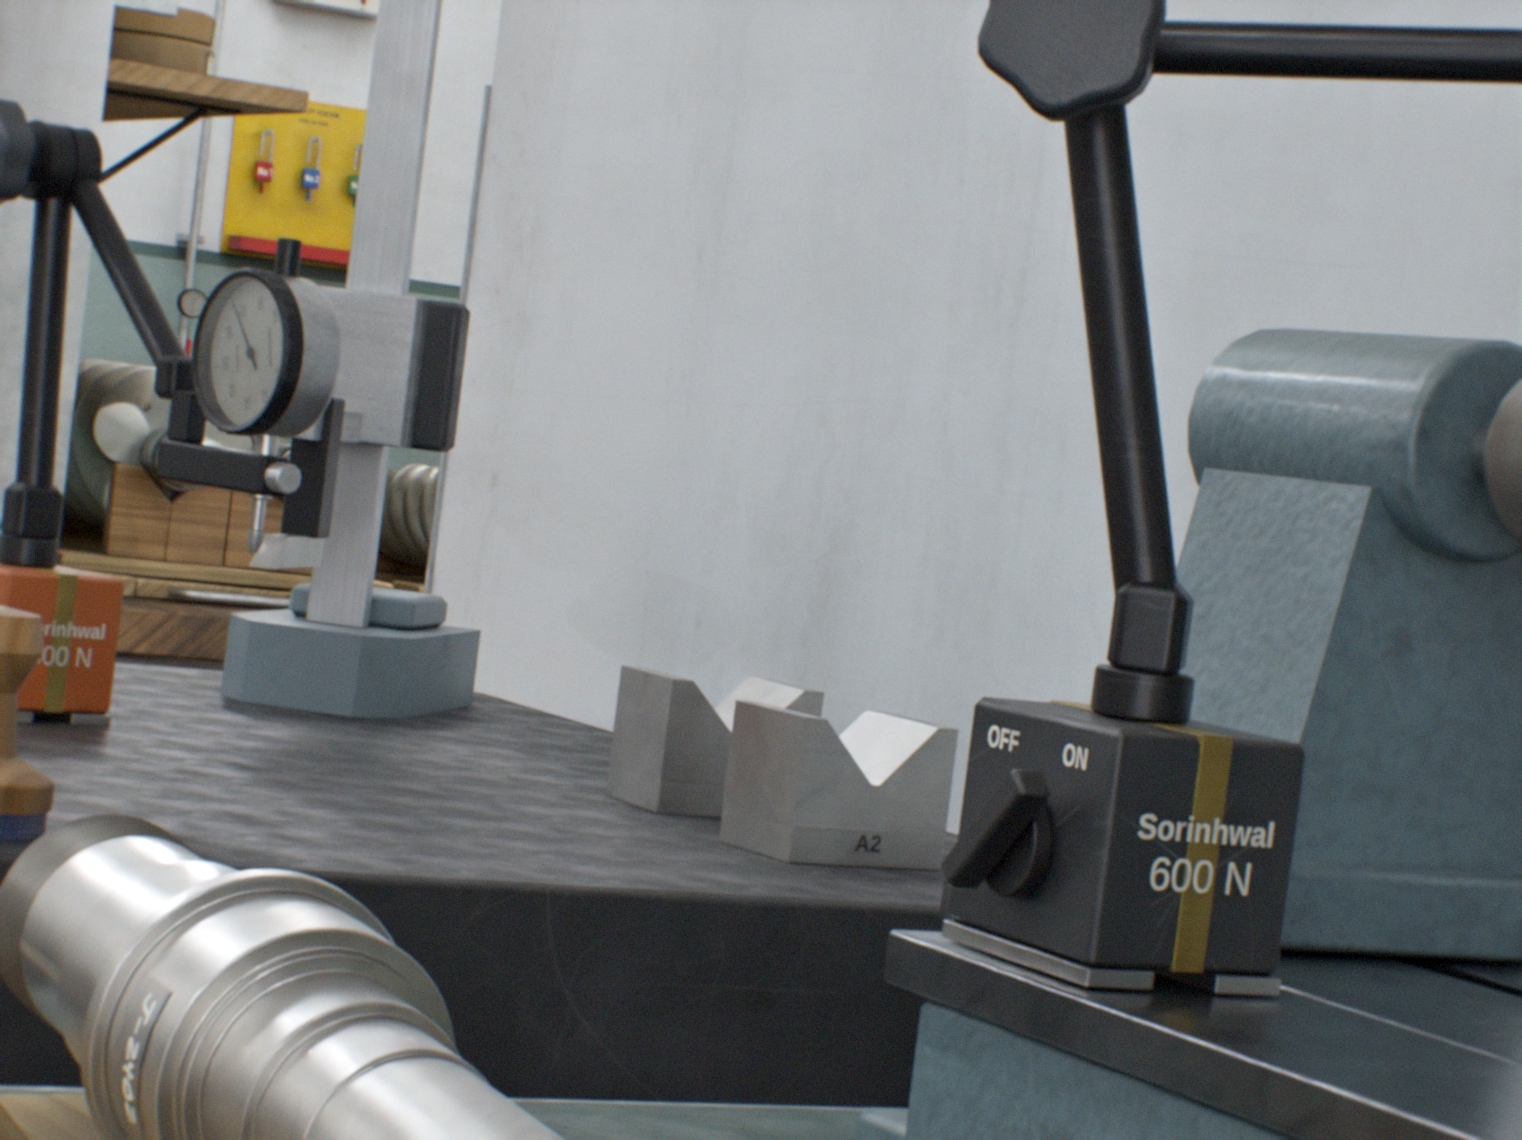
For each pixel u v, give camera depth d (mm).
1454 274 1240
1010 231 1487
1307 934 889
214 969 680
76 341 3096
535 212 1890
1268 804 804
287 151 8258
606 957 1095
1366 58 809
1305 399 927
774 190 1666
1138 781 788
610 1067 1100
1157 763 790
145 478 3411
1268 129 1339
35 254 1384
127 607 3218
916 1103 841
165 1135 680
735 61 1710
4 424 3075
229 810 1170
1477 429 897
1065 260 1450
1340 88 1304
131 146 8106
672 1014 1108
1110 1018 765
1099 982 788
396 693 1563
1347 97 1300
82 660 1375
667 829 1269
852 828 1225
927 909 1147
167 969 691
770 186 1670
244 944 684
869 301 1582
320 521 1523
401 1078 643
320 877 1053
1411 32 809
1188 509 1362
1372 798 910
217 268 8223
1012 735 820
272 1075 663
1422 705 914
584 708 1791
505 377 1905
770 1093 1126
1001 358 1485
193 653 3247
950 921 837
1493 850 929
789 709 1335
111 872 750
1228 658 931
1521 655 926
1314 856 904
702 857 1200
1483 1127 674
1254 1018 776
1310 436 922
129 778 1225
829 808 1220
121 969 698
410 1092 638
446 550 1952
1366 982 857
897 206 1568
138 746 1328
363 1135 634
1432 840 920
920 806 1238
